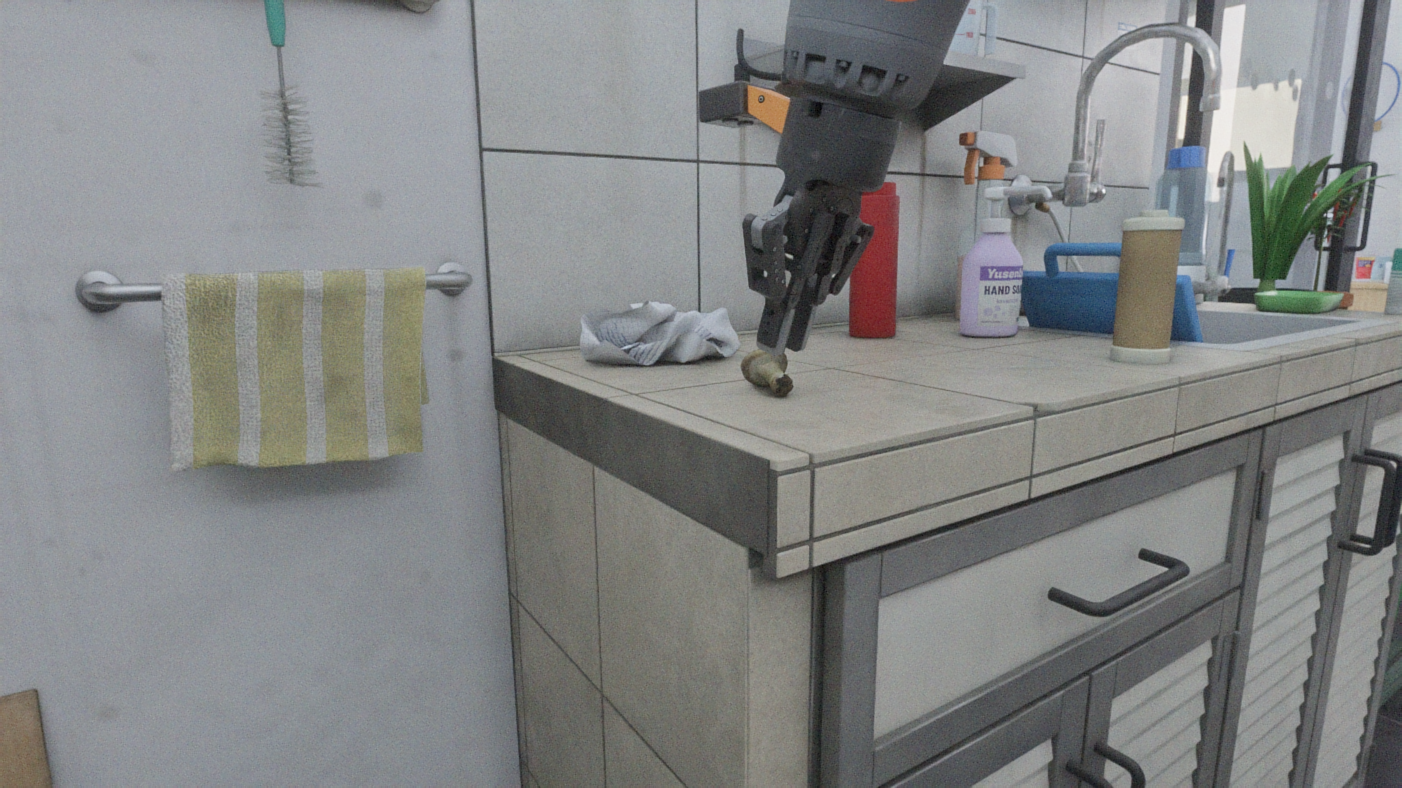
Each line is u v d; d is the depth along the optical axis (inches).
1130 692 26.51
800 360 28.22
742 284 36.02
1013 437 19.54
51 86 21.80
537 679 29.88
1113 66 49.77
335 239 26.51
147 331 23.96
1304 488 32.75
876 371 25.63
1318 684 37.50
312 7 25.05
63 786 24.55
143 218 23.46
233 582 26.40
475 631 31.65
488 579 31.61
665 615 20.07
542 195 30.03
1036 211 47.60
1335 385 31.80
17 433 22.58
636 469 20.54
